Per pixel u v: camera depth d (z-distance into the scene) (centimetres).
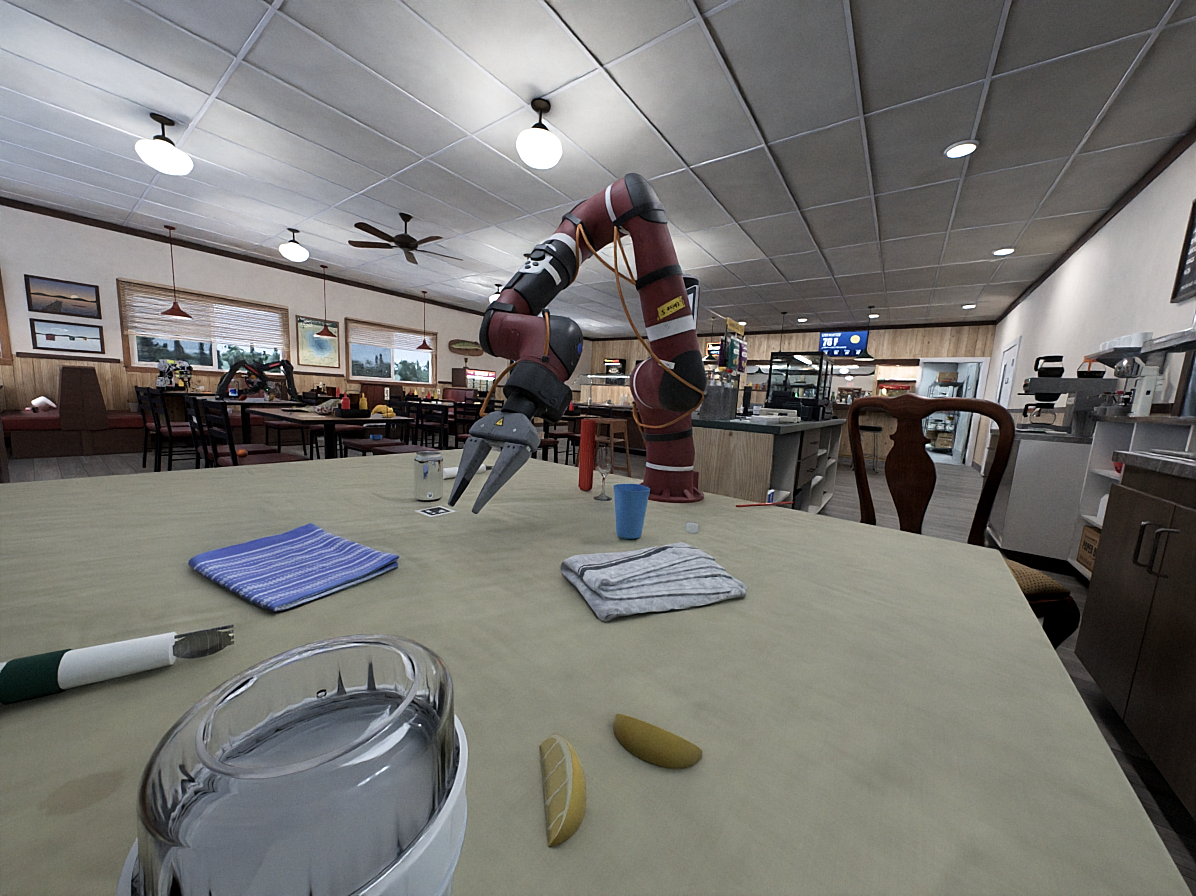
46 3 218.2
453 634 46.2
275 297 688.4
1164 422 188.5
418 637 45.3
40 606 47.2
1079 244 426.4
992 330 810.1
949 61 223.2
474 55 236.8
